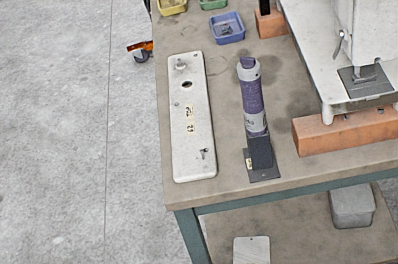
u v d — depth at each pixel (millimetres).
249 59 808
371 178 1002
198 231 1062
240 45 1271
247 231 1478
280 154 1007
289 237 1439
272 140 1036
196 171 996
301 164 981
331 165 966
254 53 1239
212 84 1188
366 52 798
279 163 992
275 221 1484
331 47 982
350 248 1379
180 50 1300
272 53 1228
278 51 1229
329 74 930
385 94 877
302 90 1121
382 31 771
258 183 968
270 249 1423
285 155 1003
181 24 1381
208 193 973
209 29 1342
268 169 982
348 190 1406
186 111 1117
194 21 1380
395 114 947
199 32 1340
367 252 1361
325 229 1435
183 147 1045
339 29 846
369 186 1402
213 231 1498
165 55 1297
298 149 977
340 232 1419
